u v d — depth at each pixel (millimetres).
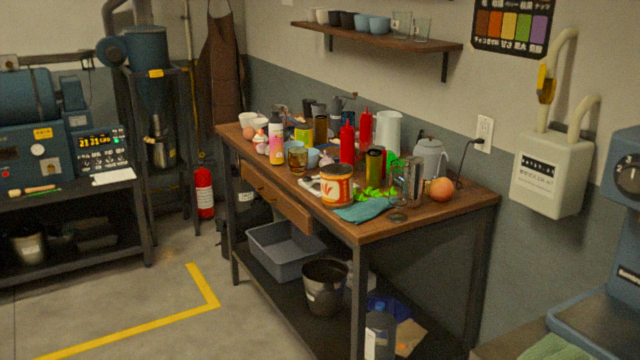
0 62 2460
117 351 2280
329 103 2587
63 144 2589
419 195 1578
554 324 1076
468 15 1670
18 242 2594
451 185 1600
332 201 1569
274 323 2456
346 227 1477
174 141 3390
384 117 1936
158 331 2404
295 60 2828
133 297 2650
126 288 2724
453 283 2000
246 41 3406
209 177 3364
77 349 2292
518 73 1542
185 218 3453
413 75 1971
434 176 1706
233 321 2470
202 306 2579
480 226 1731
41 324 2452
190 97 3344
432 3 1805
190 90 3329
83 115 2665
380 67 2148
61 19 2834
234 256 2622
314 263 2203
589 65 1340
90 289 2716
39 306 2582
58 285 2751
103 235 2951
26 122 2539
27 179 2560
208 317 2499
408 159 1583
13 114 2470
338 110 2266
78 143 2648
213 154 3561
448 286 2031
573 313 1090
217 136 3531
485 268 1794
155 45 2766
